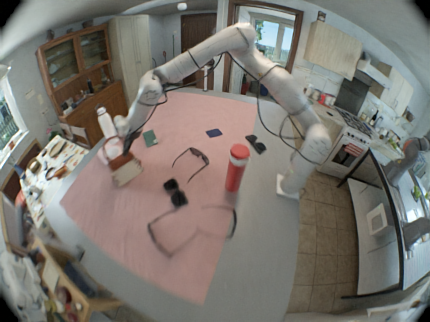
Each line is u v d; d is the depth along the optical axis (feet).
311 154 1.425
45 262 0.921
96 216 1.594
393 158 3.716
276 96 1.300
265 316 0.958
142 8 3.939
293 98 1.205
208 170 2.314
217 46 1.044
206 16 7.347
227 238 1.552
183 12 7.250
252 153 2.631
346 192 5.305
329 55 3.252
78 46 2.959
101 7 2.302
